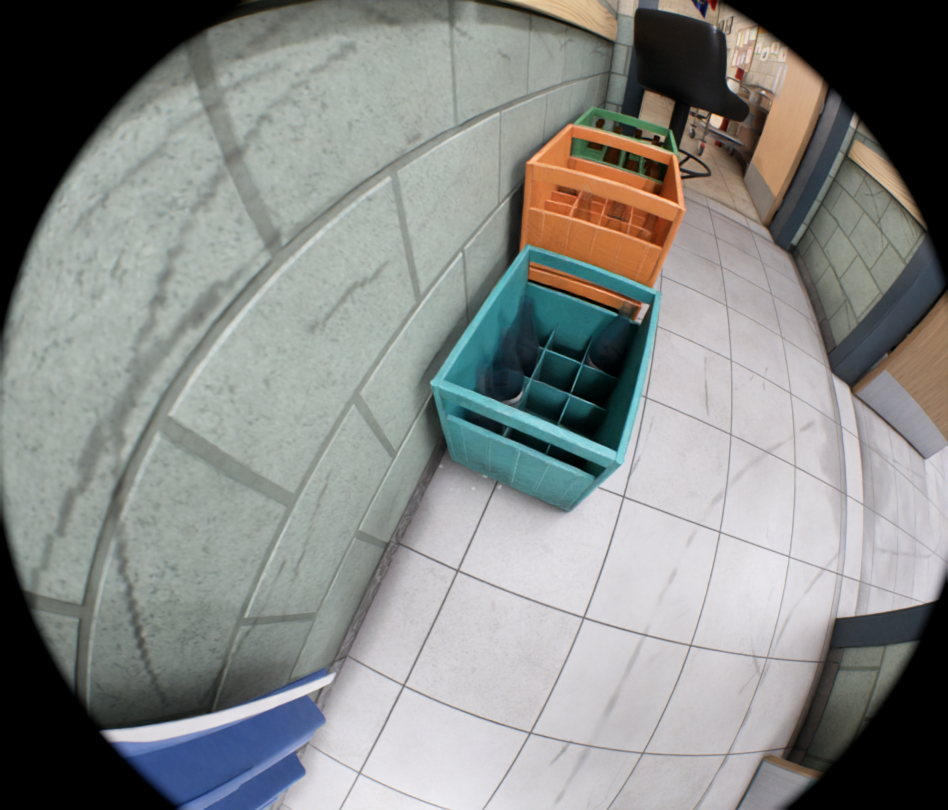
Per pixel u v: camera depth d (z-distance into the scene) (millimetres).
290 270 218
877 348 699
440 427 753
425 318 482
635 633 639
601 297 728
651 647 619
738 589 656
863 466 767
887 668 229
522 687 598
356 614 609
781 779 264
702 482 787
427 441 700
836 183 759
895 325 564
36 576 51
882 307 599
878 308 626
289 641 379
